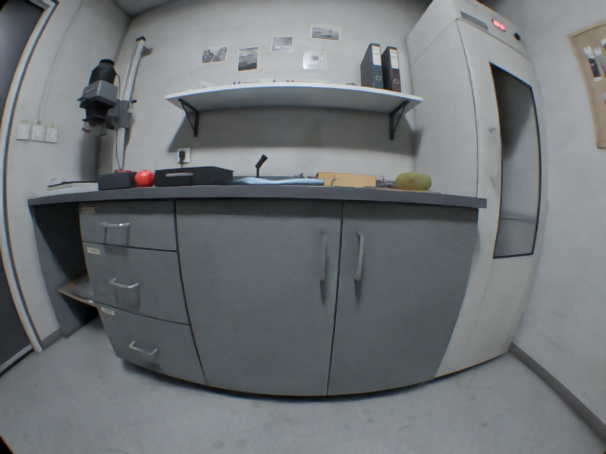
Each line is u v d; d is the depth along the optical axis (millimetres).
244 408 633
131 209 529
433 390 681
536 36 414
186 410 559
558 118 498
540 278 676
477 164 609
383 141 1075
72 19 341
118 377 587
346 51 987
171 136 1038
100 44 693
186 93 786
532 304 698
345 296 582
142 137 1028
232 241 551
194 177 634
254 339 600
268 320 589
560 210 573
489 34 500
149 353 570
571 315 431
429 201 525
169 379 693
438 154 851
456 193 739
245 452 436
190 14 894
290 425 575
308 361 617
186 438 433
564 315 473
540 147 577
